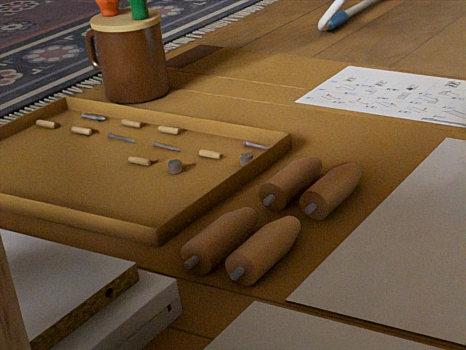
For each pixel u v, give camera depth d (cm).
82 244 86.2
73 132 111.6
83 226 88.7
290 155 104.1
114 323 68.1
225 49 142.4
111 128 112.5
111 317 68.8
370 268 80.4
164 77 122.7
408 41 145.8
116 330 67.6
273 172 100.0
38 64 137.5
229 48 142.9
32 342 63.5
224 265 82.0
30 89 127.1
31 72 134.1
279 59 137.1
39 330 64.5
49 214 90.2
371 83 125.9
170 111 118.1
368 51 141.5
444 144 105.2
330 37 149.0
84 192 96.0
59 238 87.4
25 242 76.4
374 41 146.3
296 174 92.7
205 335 72.2
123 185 97.3
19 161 103.9
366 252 83.0
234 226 83.1
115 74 118.9
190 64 135.9
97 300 69.2
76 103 118.0
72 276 71.1
